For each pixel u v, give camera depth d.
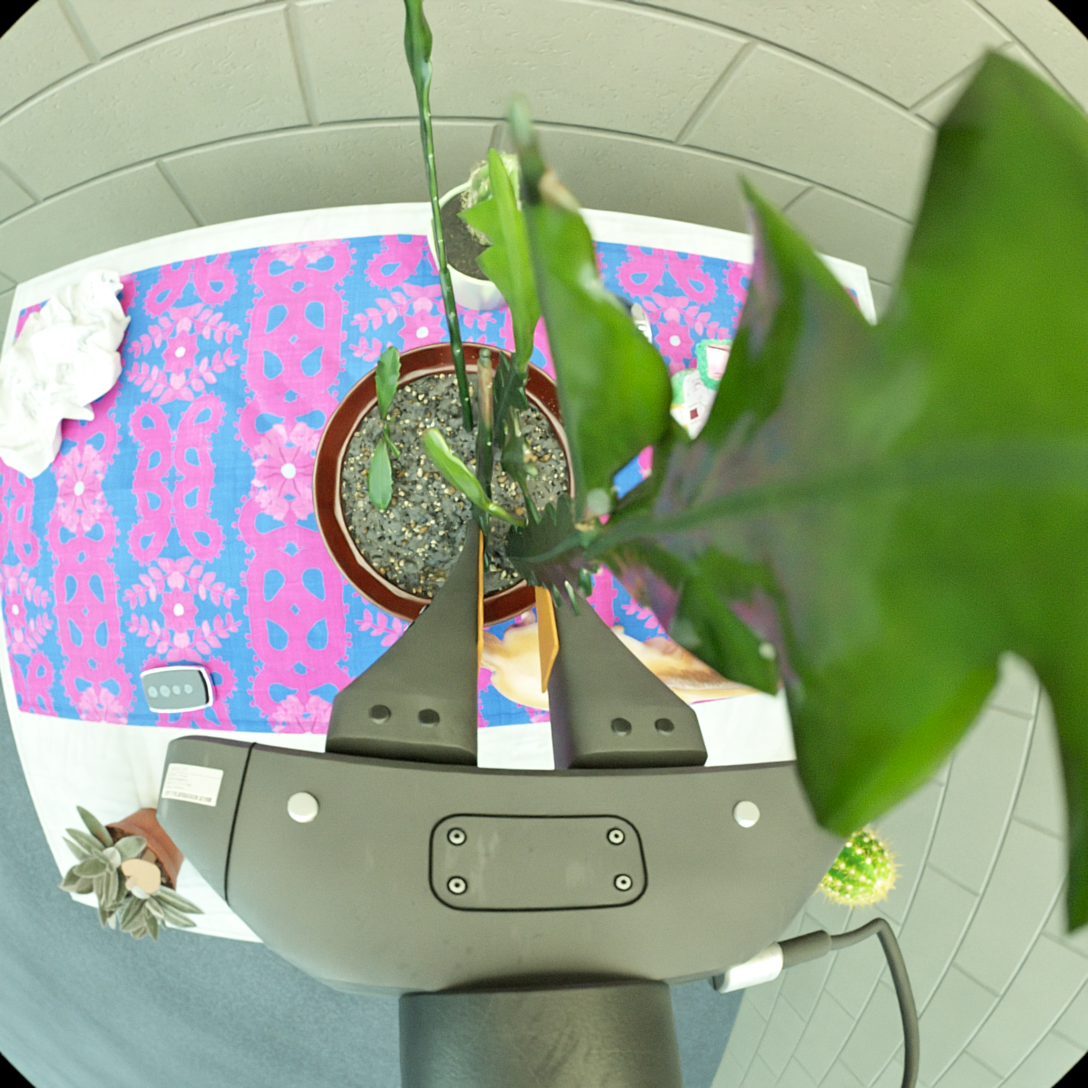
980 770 0.784
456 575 0.156
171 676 0.361
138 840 0.297
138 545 0.364
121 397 0.356
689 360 0.444
